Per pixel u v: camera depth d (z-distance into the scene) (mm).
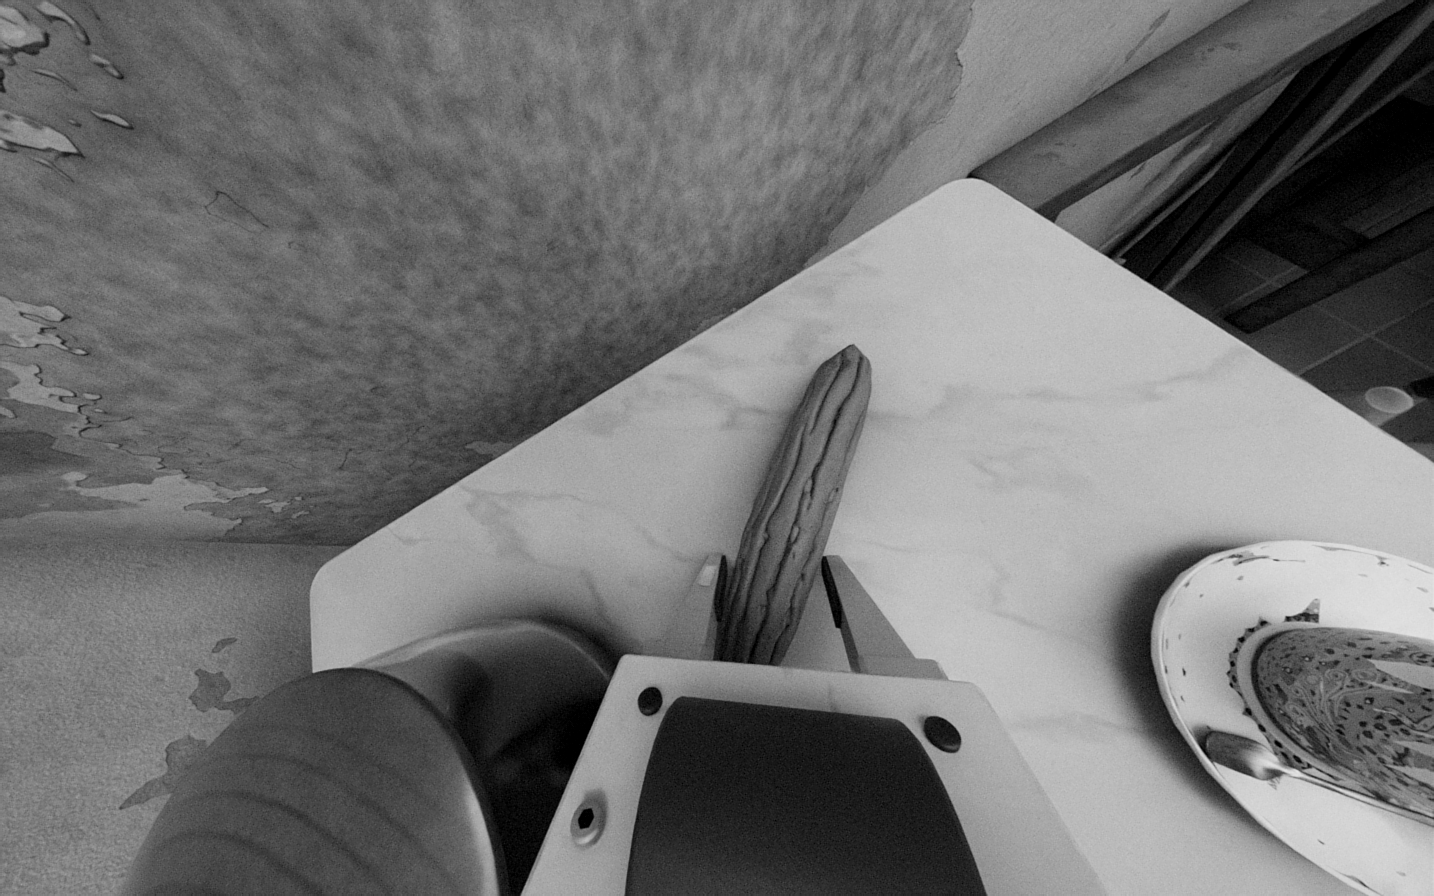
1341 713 98
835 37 157
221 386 158
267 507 228
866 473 174
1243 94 257
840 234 268
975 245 198
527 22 113
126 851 154
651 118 150
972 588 149
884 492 169
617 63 131
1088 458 154
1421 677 90
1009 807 56
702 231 209
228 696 202
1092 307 173
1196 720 116
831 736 55
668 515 192
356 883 73
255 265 131
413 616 212
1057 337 172
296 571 263
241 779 88
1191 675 120
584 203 166
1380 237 596
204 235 119
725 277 249
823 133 193
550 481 218
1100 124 261
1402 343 715
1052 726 131
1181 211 553
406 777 81
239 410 171
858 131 202
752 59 150
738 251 234
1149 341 162
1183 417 150
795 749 53
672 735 58
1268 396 145
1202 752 111
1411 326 720
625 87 138
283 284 139
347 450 220
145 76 92
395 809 78
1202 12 252
